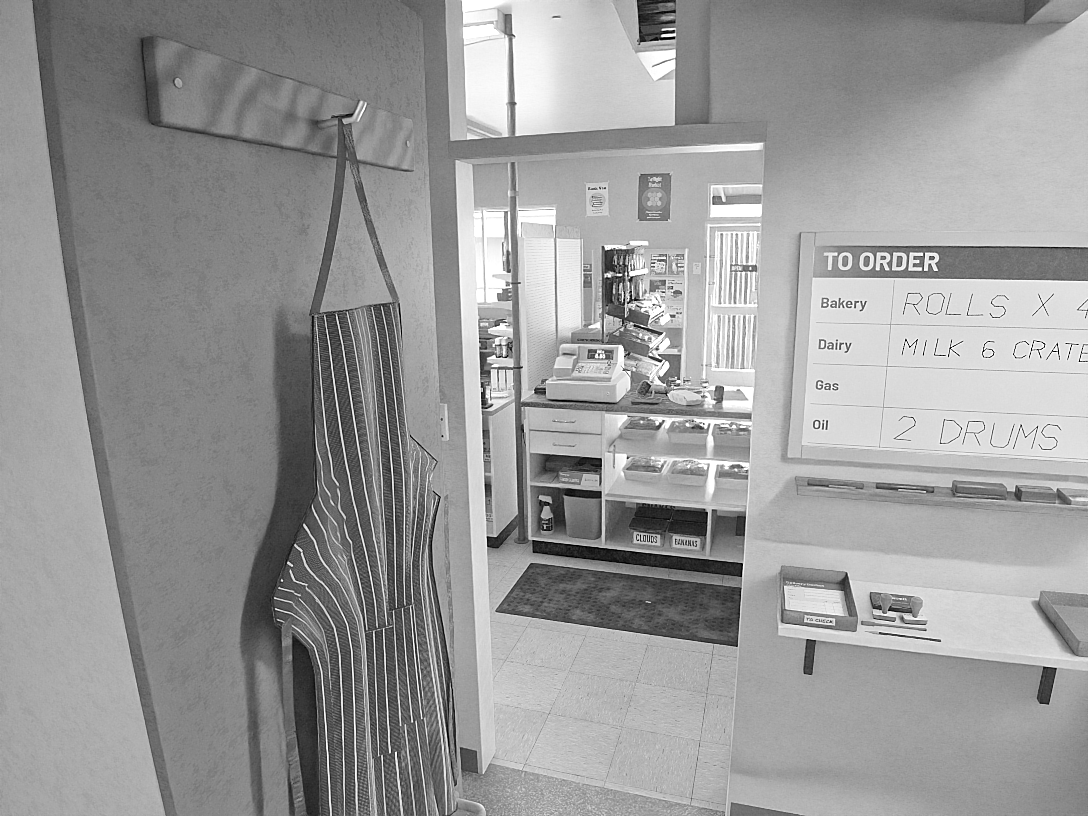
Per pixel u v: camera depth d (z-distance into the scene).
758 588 1.947
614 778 2.372
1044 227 1.542
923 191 1.606
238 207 0.653
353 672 0.781
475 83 5.247
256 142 0.659
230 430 0.660
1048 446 1.632
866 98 1.599
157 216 0.563
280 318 0.723
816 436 1.799
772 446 1.848
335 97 0.762
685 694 2.826
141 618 0.567
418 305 1.016
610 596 3.640
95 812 0.652
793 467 1.843
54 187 0.489
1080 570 1.675
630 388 4.229
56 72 0.467
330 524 0.742
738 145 1.730
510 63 3.733
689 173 8.525
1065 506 1.554
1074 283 1.540
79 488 0.549
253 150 0.667
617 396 3.820
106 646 0.584
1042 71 1.475
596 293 9.064
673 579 3.830
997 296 1.598
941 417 1.695
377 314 0.814
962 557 1.758
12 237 0.513
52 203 0.492
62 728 0.635
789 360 1.787
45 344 0.526
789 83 1.643
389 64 0.898
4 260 0.521
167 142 0.567
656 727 2.630
